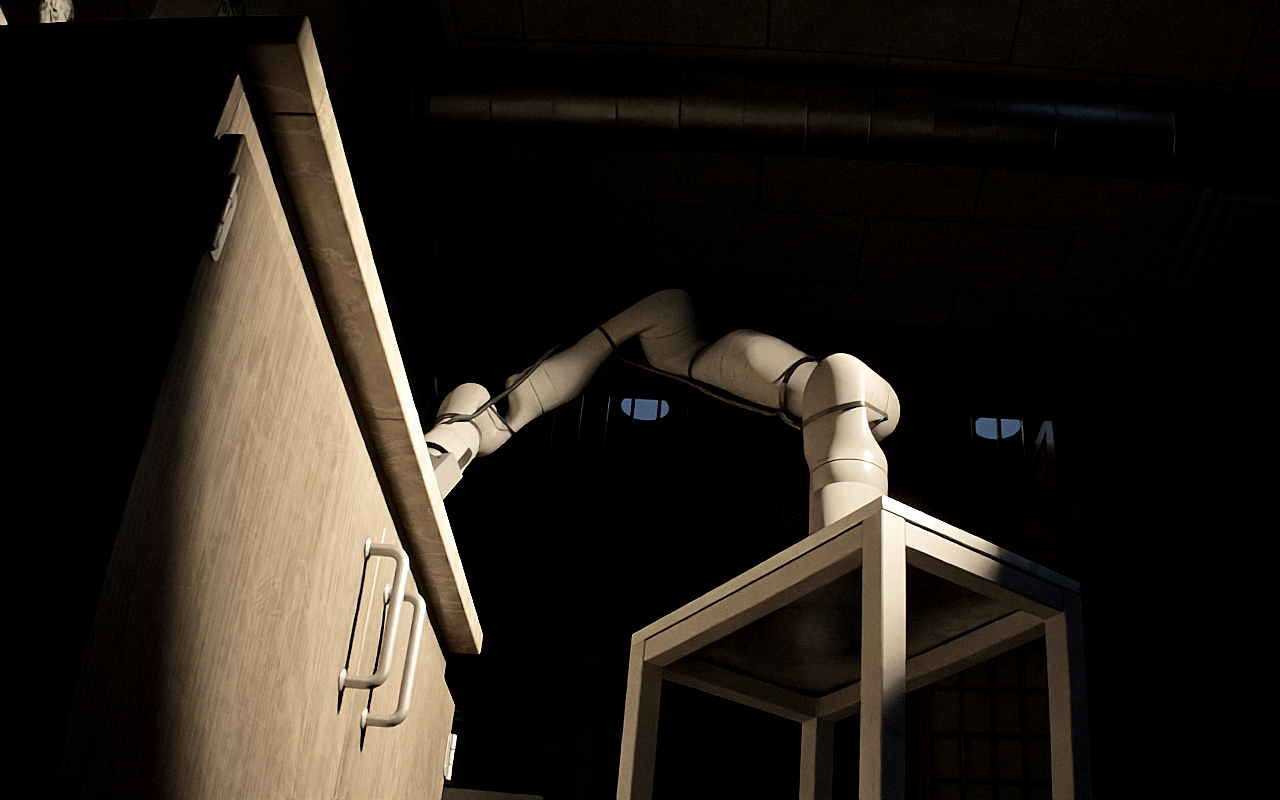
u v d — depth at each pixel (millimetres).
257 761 958
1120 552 5313
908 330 4208
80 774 671
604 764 3818
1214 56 3193
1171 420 4522
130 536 733
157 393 765
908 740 5727
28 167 867
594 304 4279
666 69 3297
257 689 956
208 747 860
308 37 927
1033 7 3147
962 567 1347
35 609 687
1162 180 3245
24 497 726
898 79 3391
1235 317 4031
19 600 690
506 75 3289
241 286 891
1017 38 3234
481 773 3825
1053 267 3931
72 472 734
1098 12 3132
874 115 3210
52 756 644
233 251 871
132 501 735
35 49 922
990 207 3749
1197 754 5613
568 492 4299
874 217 3833
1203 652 5876
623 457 5019
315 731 1103
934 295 4093
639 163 3738
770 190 3781
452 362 3866
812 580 1389
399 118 3162
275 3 2255
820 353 4261
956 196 3727
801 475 5019
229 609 896
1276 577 5401
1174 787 5532
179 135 876
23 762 647
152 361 776
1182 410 4466
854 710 1676
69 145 877
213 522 861
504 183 3850
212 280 838
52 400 761
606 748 3844
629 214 3916
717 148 3310
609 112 3260
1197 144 3152
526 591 4139
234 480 897
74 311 797
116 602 717
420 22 3290
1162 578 5473
